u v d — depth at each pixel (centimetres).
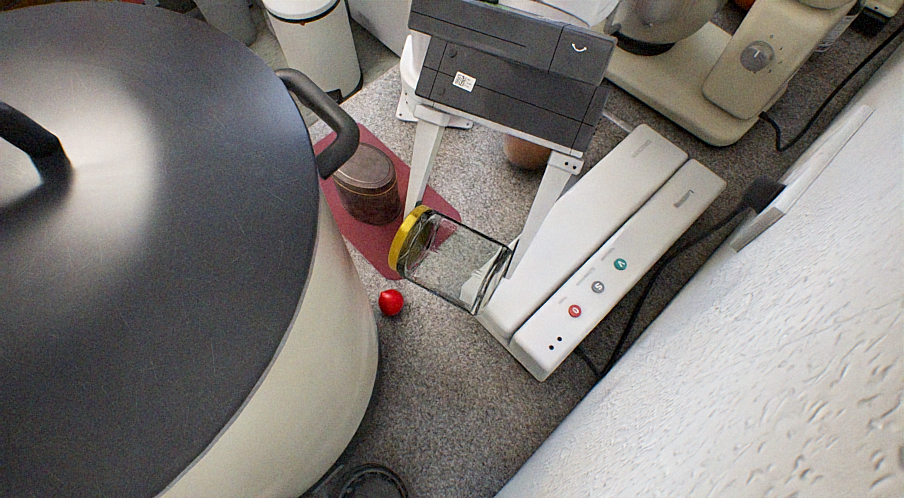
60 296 23.7
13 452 21.8
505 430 64.5
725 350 25.1
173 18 34.7
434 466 62.8
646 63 85.9
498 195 79.3
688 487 15.7
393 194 71.3
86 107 28.5
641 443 24.5
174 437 23.1
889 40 70.5
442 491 61.6
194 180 27.1
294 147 30.0
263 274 26.2
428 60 38.2
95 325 23.4
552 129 36.4
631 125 84.8
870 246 19.2
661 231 68.1
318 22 165.4
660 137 74.7
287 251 27.0
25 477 21.7
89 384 22.8
